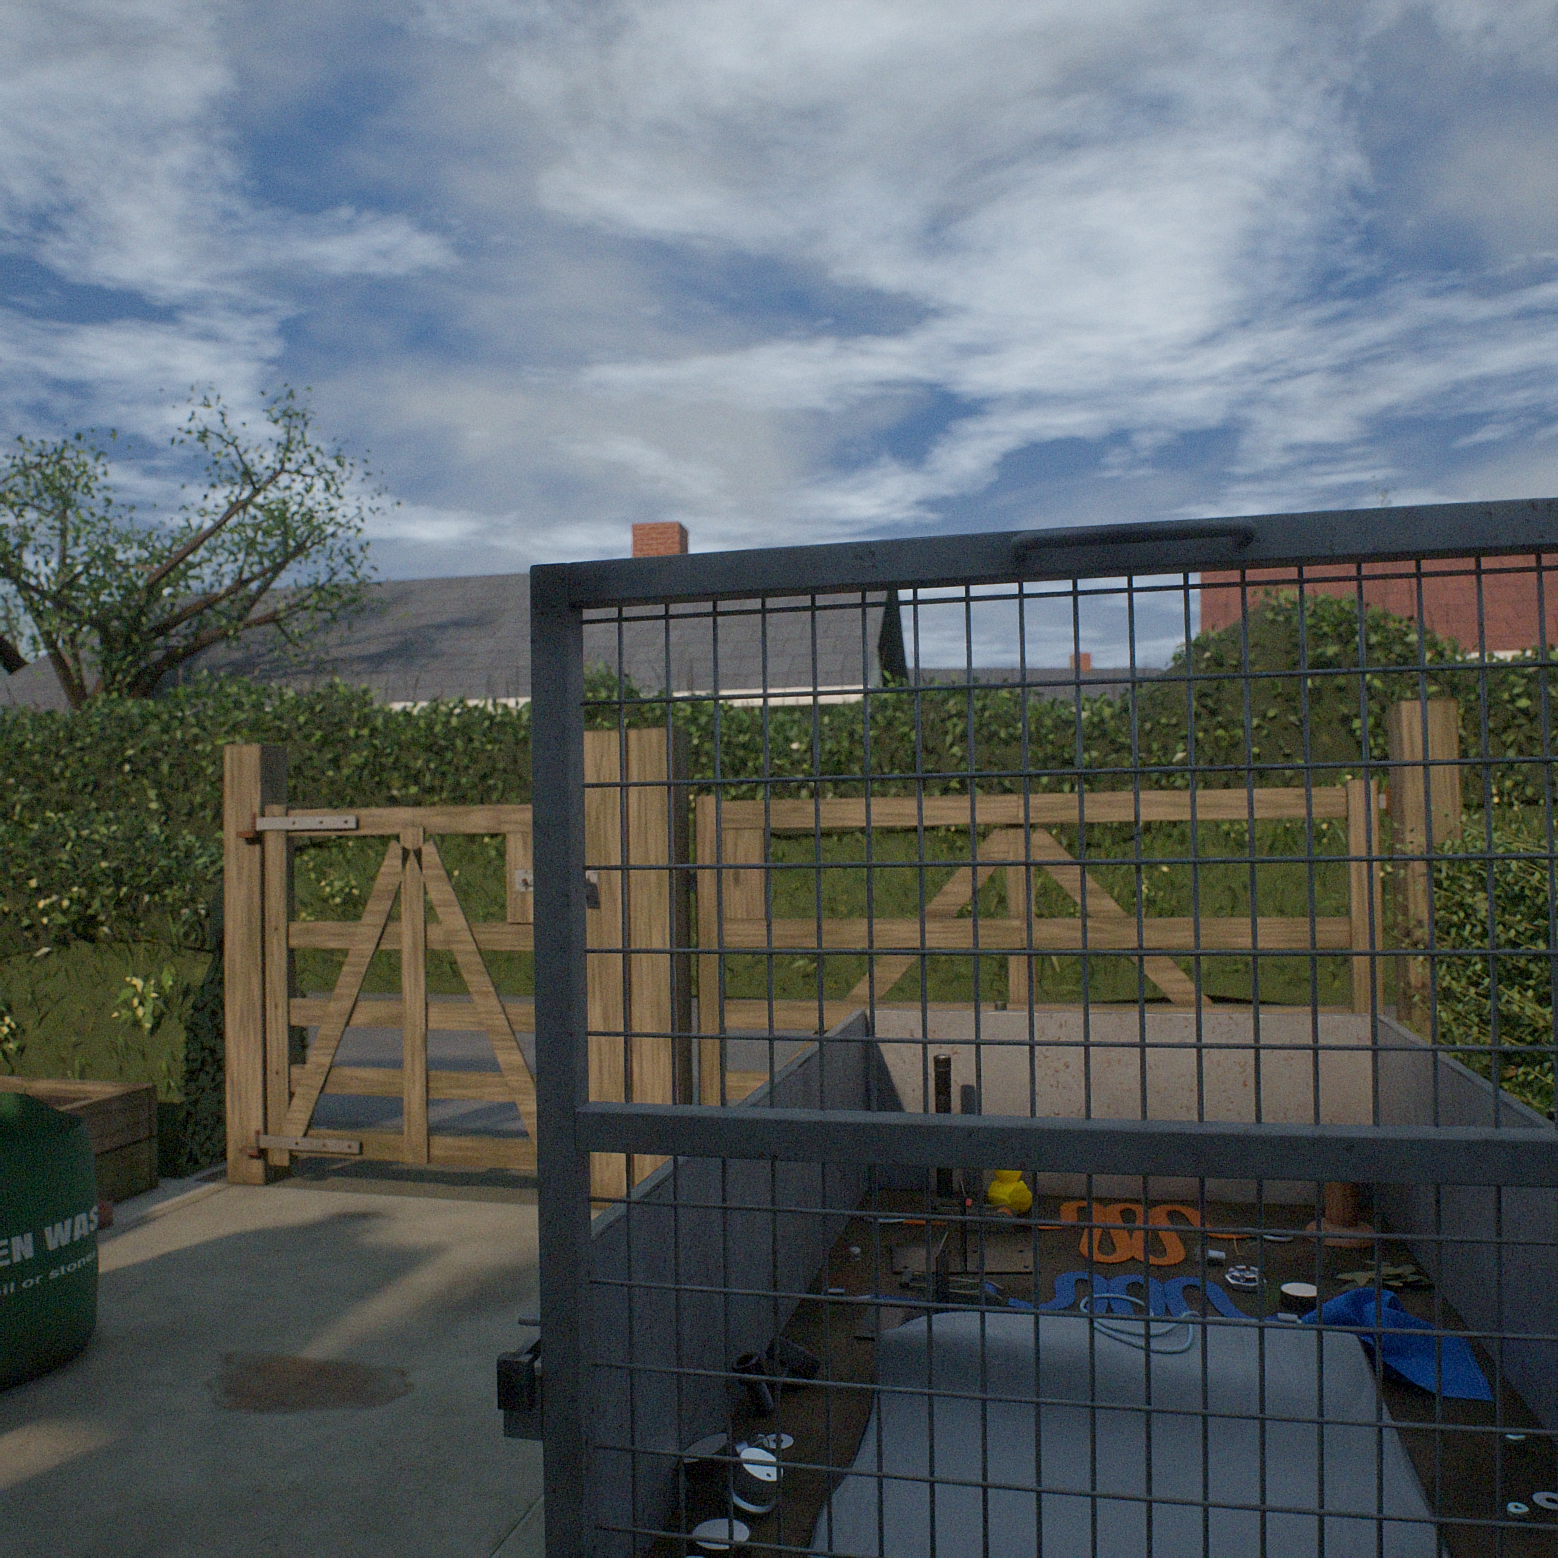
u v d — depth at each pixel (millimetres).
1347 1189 1770
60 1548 1715
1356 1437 1160
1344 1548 994
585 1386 891
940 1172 1956
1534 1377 1221
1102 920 3180
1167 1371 1218
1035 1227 834
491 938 3423
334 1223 3232
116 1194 3412
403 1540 1749
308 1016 3549
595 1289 941
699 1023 3407
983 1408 838
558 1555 880
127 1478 1916
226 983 3634
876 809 3325
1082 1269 1693
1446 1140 754
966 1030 2074
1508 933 2221
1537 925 2239
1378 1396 780
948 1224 1885
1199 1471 1131
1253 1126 796
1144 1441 1178
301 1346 2439
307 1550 1721
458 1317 2588
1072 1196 2025
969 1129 823
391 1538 1754
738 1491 1088
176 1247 3039
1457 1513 1054
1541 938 2222
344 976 3513
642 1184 1085
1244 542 780
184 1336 2485
